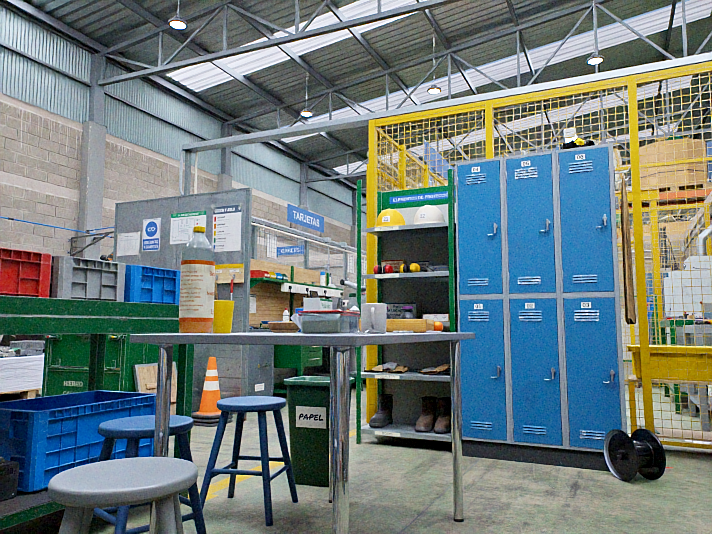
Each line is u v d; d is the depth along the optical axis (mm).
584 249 3224
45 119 10596
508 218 3419
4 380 5907
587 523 2264
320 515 2328
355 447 3641
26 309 1884
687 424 4670
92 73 11466
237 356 4762
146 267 2451
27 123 10278
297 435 2795
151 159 12918
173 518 1163
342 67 13398
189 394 2559
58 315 1987
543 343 3265
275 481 2838
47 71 10666
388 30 12092
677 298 6674
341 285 7735
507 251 3402
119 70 12208
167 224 5231
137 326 2302
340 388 1365
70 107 11065
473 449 3391
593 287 3185
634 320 3130
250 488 2717
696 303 6592
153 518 1558
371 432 3708
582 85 3865
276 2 10779
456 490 2270
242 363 4735
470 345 3438
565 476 2971
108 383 4404
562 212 3293
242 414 2524
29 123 10312
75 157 11128
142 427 1785
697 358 3509
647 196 8354
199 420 4445
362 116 4548
